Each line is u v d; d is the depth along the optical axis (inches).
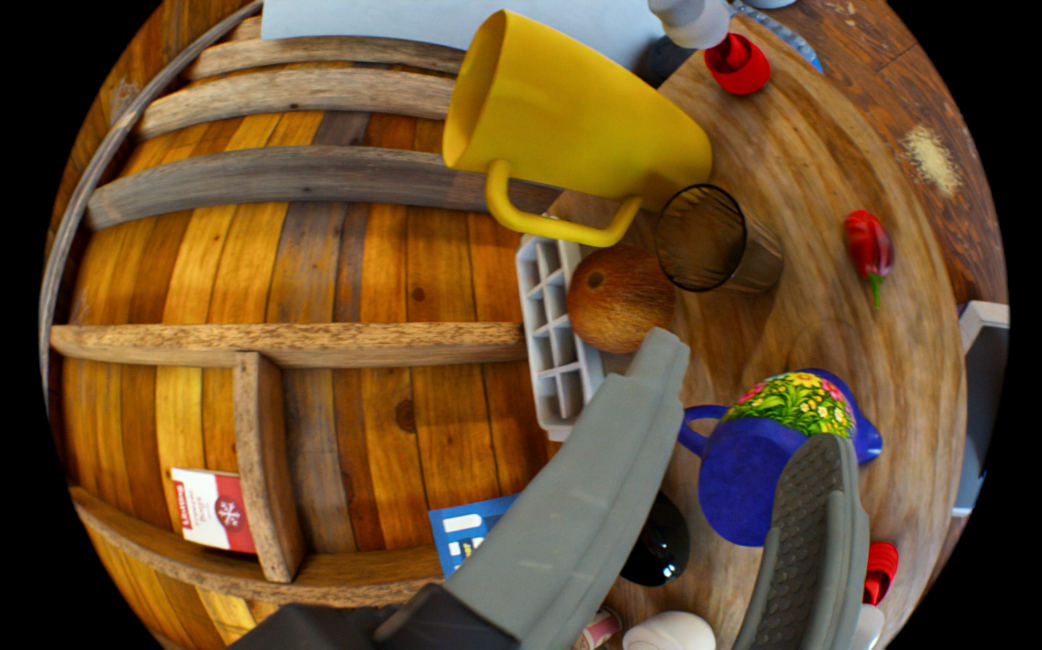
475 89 8.40
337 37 25.12
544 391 17.50
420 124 31.71
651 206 10.04
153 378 10.85
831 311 5.48
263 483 10.87
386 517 17.92
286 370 18.04
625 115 6.35
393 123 29.87
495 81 4.83
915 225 2.46
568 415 15.11
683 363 2.30
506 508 12.88
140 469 7.16
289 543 11.38
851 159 3.99
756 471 3.84
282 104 22.06
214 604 6.19
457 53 35.07
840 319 5.21
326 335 15.41
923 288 2.50
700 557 8.39
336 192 22.74
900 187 2.65
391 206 26.42
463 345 19.25
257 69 22.06
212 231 16.81
